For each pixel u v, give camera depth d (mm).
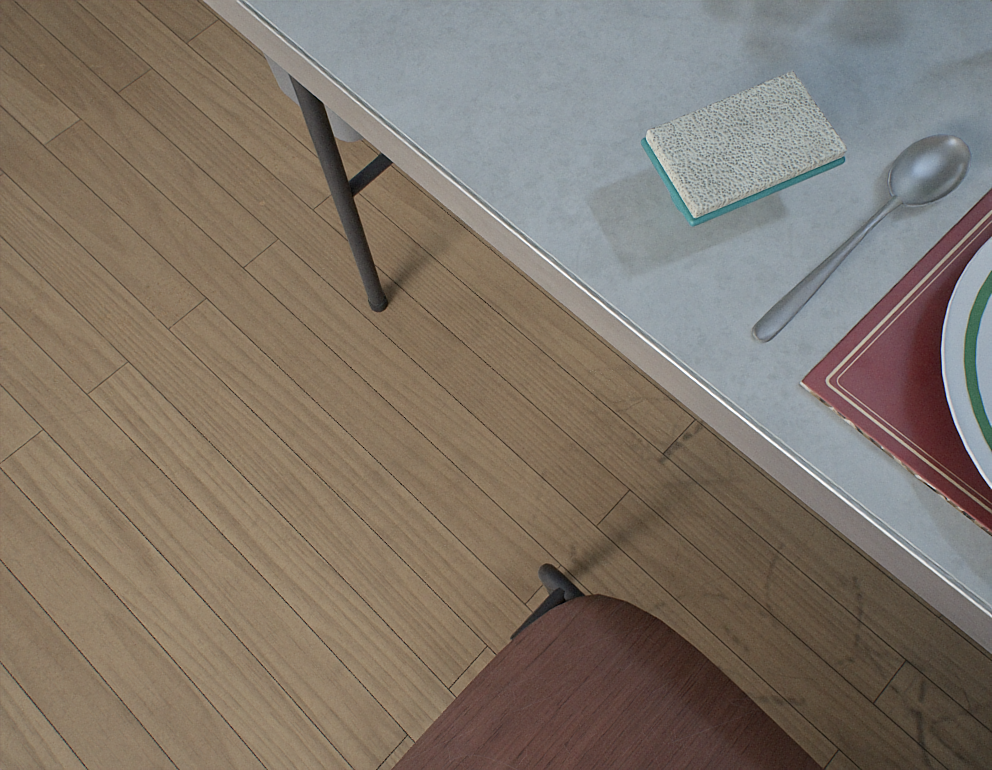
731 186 505
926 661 1159
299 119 1487
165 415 1298
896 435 493
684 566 1205
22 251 1400
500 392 1303
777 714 1137
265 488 1255
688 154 514
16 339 1346
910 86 584
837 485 488
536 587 1198
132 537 1233
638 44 601
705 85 588
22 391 1315
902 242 542
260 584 1206
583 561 1209
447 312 1353
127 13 1570
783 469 513
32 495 1257
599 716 720
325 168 1008
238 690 1157
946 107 577
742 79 589
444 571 1207
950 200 552
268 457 1271
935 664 1157
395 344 1334
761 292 532
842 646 1166
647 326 525
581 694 726
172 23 1562
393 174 1446
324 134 951
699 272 538
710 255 542
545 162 569
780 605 1185
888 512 482
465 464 1263
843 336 520
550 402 1296
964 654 1162
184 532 1234
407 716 1142
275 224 1414
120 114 1493
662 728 716
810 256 540
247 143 1471
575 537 1222
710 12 610
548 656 736
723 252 542
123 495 1255
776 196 556
